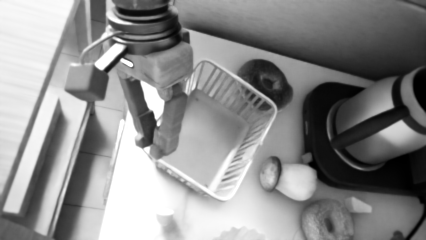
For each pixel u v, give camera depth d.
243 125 0.581
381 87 0.508
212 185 0.529
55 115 1.179
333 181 0.565
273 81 0.618
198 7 0.622
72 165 1.210
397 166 0.610
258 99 0.583
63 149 1.205
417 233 0.617
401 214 0.621
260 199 0.550
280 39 0.683
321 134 0.585
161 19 0.307
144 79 0.325
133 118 0.405
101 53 1.535
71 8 0.687
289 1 0.587
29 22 0.649
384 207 0.615
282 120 0.614
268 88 0.629
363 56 0.707
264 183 0.529
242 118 0.577
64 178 1.188
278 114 0.616
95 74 0.273
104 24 1.589
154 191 0.504
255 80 0.589
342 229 0.548
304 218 0.545
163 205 0.501
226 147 0.559
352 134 0.471
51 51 0.643
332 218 0.558
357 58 0.715
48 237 1.051
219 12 0.629
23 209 1.058
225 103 0.569
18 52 0.624
